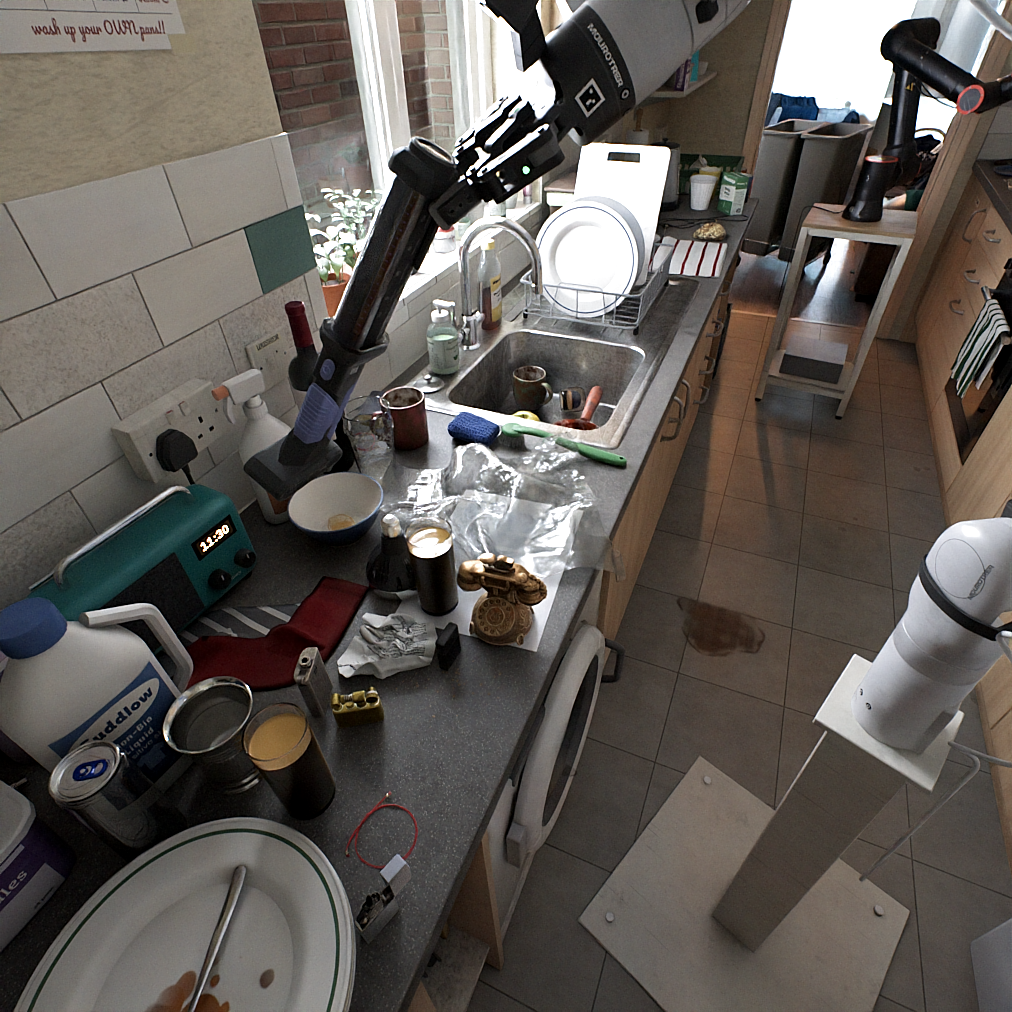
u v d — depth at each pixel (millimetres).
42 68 629
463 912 1086
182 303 828
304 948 521
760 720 1687
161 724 624
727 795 1519
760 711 1708
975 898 1351
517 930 1318
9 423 668
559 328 1569
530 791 988
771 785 1547
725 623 1949
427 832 624
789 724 1675
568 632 830
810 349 2868
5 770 687
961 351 2223
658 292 1670
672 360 1411
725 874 1382
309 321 1070
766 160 3945
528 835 1026
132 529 766
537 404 1553
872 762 771
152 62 726
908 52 2132
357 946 550
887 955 1264
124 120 711
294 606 858
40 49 622
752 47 2952
